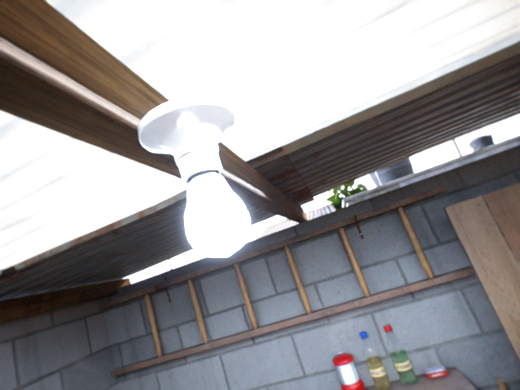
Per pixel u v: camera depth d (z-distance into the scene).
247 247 1.667
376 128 0.957
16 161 0.448
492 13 0.515
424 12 0.460
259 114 0.591
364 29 0.464
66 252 0.991
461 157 5.642
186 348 1.618
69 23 0.248
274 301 1.585
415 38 0.527
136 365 1.650
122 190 0.733
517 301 1.102
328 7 0.395
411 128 1.103
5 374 1.266
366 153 1.225
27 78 0.195
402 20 0.464
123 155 0.331
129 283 1.974
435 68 0.662
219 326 1.647
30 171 0.512
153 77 0.391
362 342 1.446
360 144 1.059
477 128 1.540
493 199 1.170
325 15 0.405
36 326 1.454
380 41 0.481
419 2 0.447
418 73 0.665
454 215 1.193
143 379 1.724
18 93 0.205
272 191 0.912
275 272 1.605
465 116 1.226
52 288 1.482
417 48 0.540
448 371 1.310
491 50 0.650
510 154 1.390
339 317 1.489
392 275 1.451
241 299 1.635
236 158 0.630
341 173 1.422
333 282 1.519
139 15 0.306
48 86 0.207
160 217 0.938
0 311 1.225
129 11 0.303
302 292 1.484
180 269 1.758
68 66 0.226
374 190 5.977
